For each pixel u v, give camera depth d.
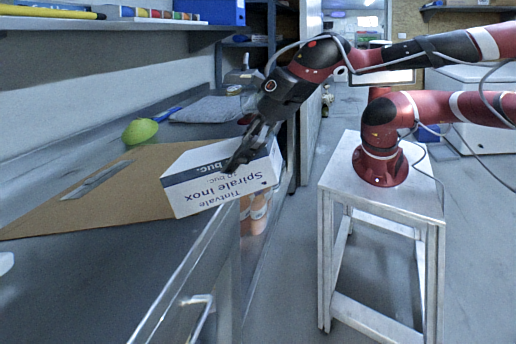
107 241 0.267
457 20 1.897
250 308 0.573
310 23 1.108
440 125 1.511
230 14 0.777
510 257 0.703
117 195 0.339
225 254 0.364
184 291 0.268
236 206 0.403
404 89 1.881
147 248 0.258
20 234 0.274
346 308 0.513
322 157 1.254
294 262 0.687
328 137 1.488
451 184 1.036
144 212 0.307
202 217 0.301
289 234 0.781
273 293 0.606
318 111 1.547
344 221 0.747
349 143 0.700
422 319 0.504
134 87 0.621
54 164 0.419
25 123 0.405
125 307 0.203
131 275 0.230
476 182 1.050
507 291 0.611
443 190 0.520
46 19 0.286
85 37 0.501
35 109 0.419
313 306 0.577
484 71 1.409
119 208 0.314
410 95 0.514
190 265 0.251
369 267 0.672
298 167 1.162
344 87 2.793
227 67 1.139
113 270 0.235
